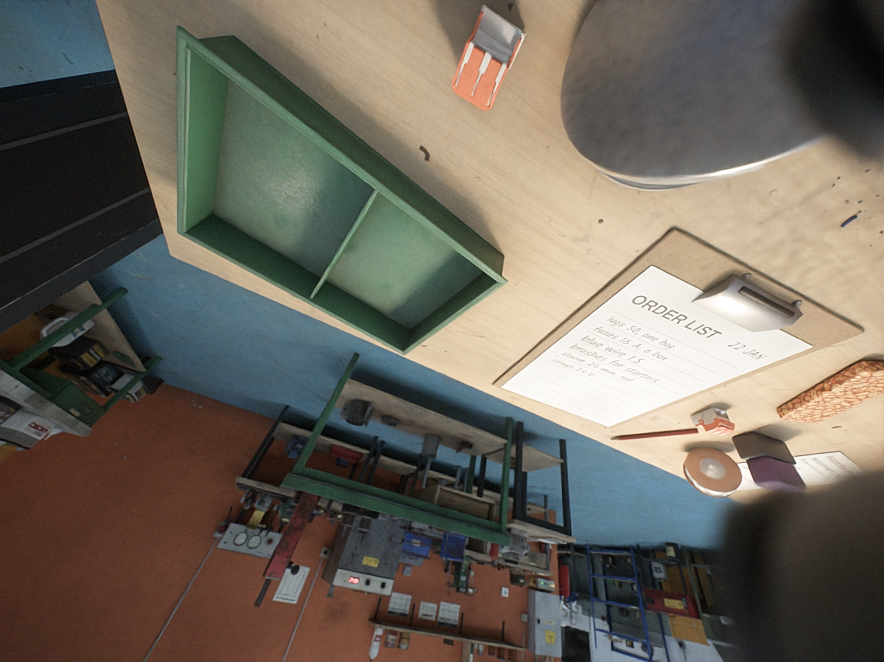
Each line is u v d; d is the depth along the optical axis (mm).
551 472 3318
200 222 283
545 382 420
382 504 1650
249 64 184
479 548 3385
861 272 234
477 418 2564
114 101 553
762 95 98
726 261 242
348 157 195
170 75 211
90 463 2686
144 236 572
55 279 461
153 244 1586
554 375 404
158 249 1609
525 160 214
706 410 412
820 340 286
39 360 2317
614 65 132
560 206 235
